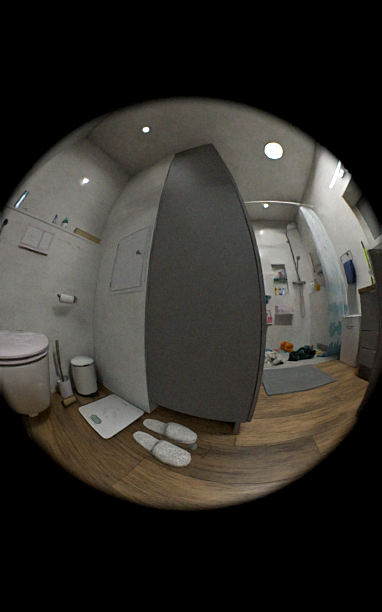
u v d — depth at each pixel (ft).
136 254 2.117
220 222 1.578
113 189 3.052
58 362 1.363
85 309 2.349
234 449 0.782
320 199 2.084
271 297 6.106
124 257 2.265
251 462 0.479
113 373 2.081
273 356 3.853
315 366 2.376
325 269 2.806
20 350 0.331
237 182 4.084
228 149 2.250
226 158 2.768
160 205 2.156
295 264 5.398
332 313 2.537
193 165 2.057
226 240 1.517
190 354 1.532
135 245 2.177
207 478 0.370
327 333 3.234
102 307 2.404
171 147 2.331
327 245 2.726
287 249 5.824
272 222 6.272
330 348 2.403
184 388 1.498
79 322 2.170
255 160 2.458
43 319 1.324
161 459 0.639
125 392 1.908
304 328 5.047
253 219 6.732
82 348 2.151
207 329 1.489
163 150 2.455
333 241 2.466
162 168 2.583
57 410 0.764
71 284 1.988
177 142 2.081
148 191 2.477
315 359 2.850
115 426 1.043
